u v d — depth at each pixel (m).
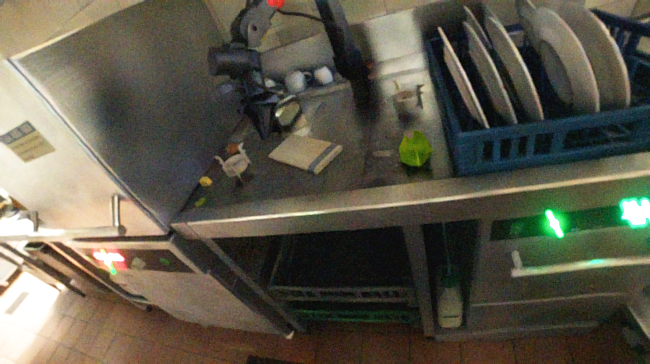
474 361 0.952
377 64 0.984
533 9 0.530
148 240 0.744
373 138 0.700
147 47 0.691
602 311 0.721
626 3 0.708
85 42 0.530
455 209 0.486
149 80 0.694
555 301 0.713
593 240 0.510
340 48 0.769
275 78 1.119
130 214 0.666
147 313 1.684
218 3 0.967
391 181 0.573
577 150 0.420
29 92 0.433
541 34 0.442
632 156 0.381
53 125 0.485
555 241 0.533
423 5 0.843
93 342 1.641
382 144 0.671
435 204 0.486
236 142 0.898
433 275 1.171
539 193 0.424
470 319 0.866
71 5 1.027
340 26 0.713
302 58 1.041
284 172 0.726
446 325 0.976
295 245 1.204
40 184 0.672
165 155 0.726
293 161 0.727
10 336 1.976
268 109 0.639
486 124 0.438
